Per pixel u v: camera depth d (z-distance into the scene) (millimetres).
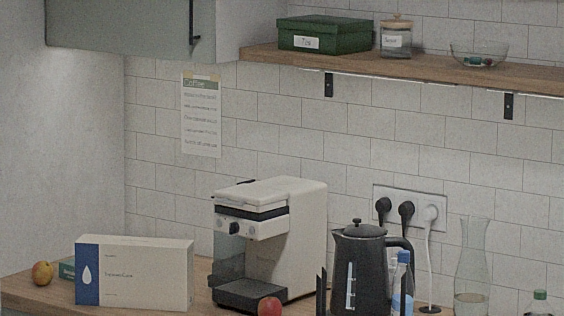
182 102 4247
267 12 3916
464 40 3692
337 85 3931
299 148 4029
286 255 3782
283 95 4038
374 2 3831
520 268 3682
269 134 4082
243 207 3691
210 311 3752
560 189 3591
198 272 4101
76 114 4215
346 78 3911
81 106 4229
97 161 4311
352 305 3585
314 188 3830
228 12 3772
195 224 4278
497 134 3672
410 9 3771
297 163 4039
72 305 3785
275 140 4073
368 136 3894
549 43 3559
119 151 4388
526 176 3640
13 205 4040
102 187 4341
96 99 4279
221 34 3757
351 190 3947
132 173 4396
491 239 3719
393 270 3707
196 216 4272
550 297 3644
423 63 3573
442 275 3816
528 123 3619
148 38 3845
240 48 3819
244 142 4136
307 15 3872
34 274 3928
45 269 3928
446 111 3748
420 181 3819
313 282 3868
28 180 4079
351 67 3628
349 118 3922
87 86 4242
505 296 3717
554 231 3615
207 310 3760
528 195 3644
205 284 3988
